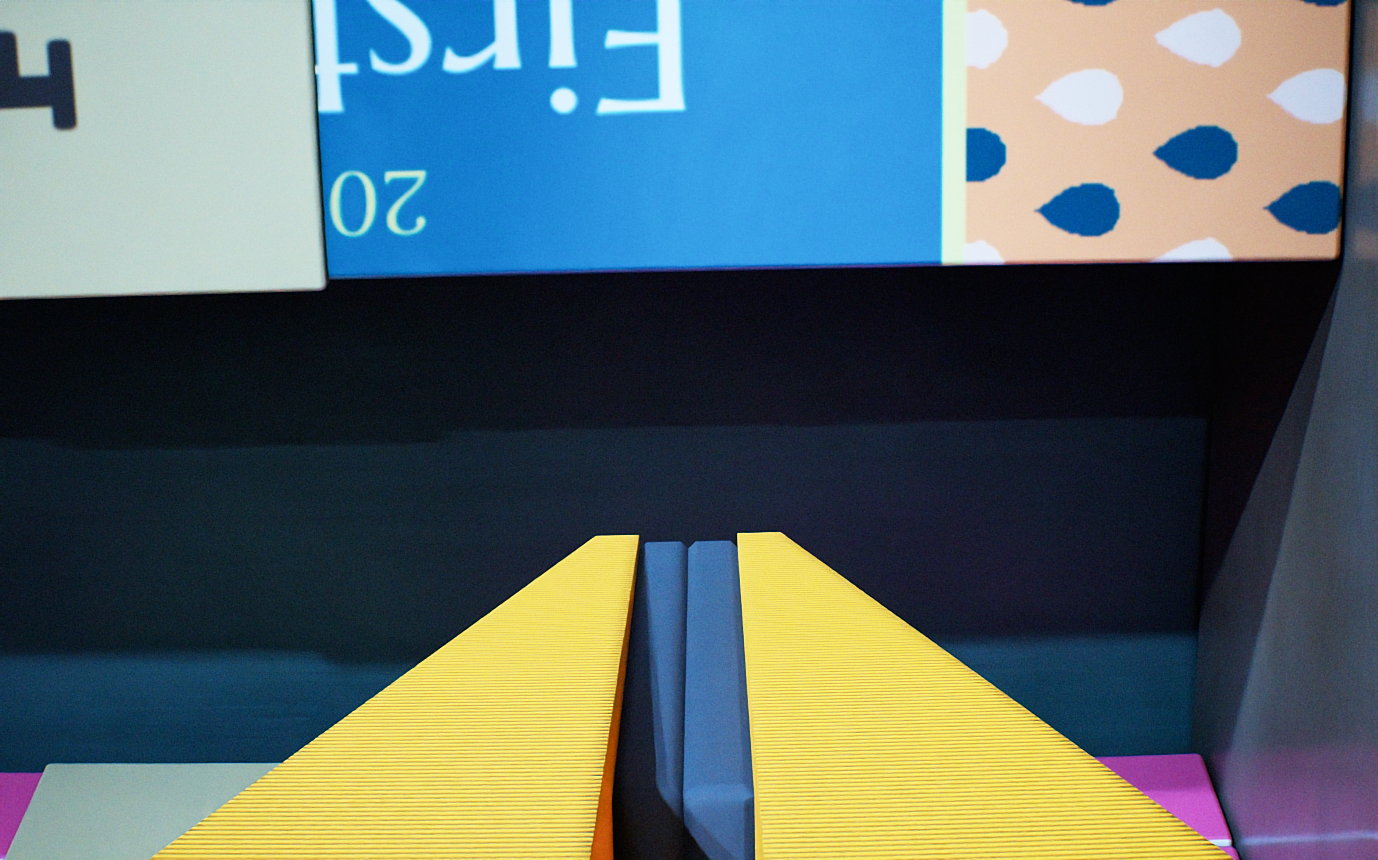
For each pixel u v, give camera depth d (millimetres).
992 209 231
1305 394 250
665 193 230
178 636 314
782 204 231
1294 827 256
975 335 298
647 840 68
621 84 227
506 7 225
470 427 303
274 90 226
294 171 229
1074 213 231
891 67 226
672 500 306
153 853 286
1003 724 67
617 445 304
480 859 55
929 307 297
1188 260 232
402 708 70
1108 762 303
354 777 63
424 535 308
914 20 225
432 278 296
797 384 301
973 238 232
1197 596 311
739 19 225
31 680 316
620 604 85
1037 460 304
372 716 69
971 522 307
